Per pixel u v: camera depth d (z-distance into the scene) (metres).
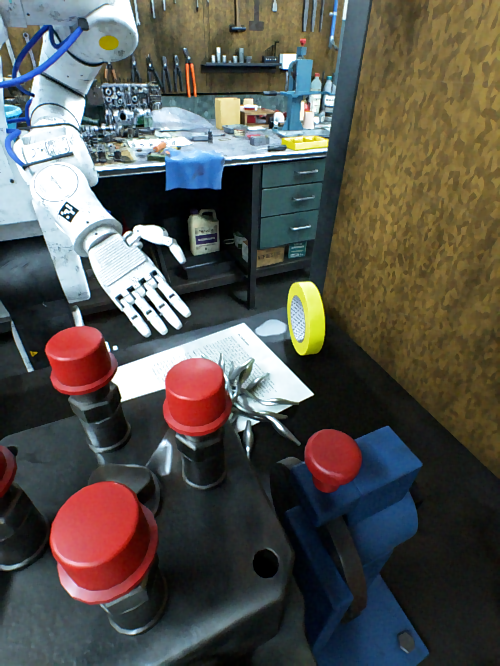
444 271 0.447
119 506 0.070
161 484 0.123
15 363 1.832
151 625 0.092
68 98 0.698
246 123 2.172
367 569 0.230
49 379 0.562
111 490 0.073
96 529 0.067
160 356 0.609
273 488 0.249
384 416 0.521
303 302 0.559
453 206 0.414
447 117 0.395
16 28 1.806
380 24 0.443
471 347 0.438
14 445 0.134
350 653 0.308
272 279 2.551
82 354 0.104
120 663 0.087
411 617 0.337
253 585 0.101
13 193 0.600
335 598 0.170
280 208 1.927
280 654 0.121
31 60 1.885
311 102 2.566
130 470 0.115
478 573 0.367
